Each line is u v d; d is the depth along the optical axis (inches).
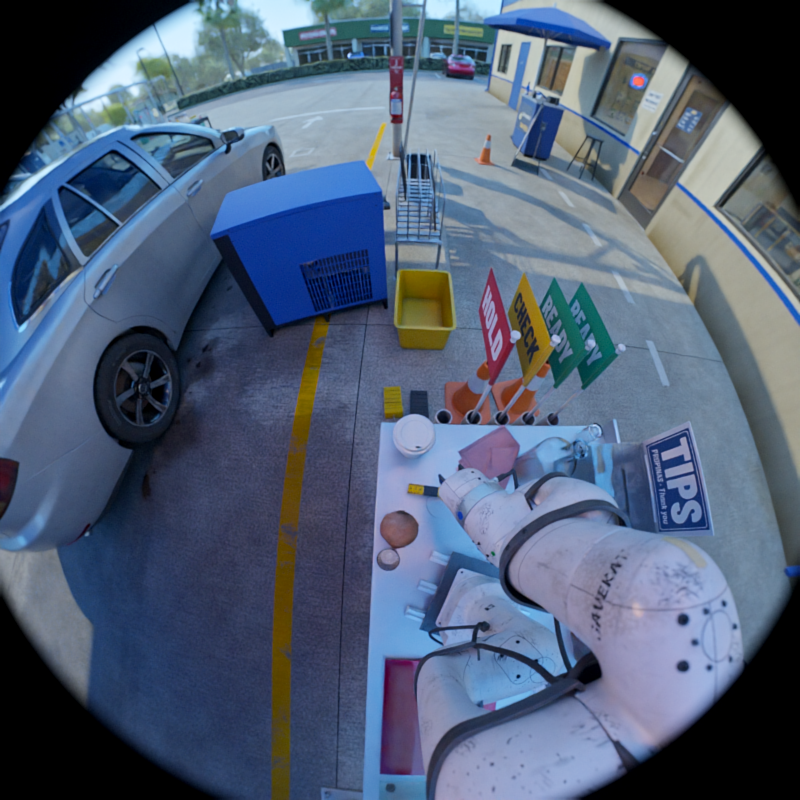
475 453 23.72
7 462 21.62
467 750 2.88
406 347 69.72
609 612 3.43
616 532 5.00
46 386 27.40
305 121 192.26
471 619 13.87
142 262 45.78
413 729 13.24
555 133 120.73
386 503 22.19
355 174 48.43
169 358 59.50
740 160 46.24
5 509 20.81
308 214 44.79
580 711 2.96
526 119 123.33
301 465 58.24
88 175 53.50
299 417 62.94
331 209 45.28
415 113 193.57
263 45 1103.01
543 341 17.87
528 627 9.57
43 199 24.33
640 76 77.81
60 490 29.65
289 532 52.05
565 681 3.89
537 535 7.40
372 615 18.18
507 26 101.15
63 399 30.59
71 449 32.16
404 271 69.23
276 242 47.97
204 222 64.04
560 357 20.30
